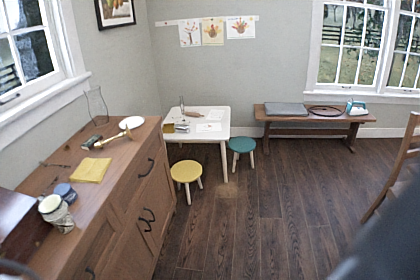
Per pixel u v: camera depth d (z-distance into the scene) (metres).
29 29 0.796
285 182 1.791
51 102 0.908
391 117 2.091
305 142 2.309
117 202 0.749
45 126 0.887
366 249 0.069
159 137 1.214
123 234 0.771
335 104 2.151
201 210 1.594
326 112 1.984
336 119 1.855
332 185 1.679
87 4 1.121
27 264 0.401
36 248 0.446
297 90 2.152
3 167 0.643
